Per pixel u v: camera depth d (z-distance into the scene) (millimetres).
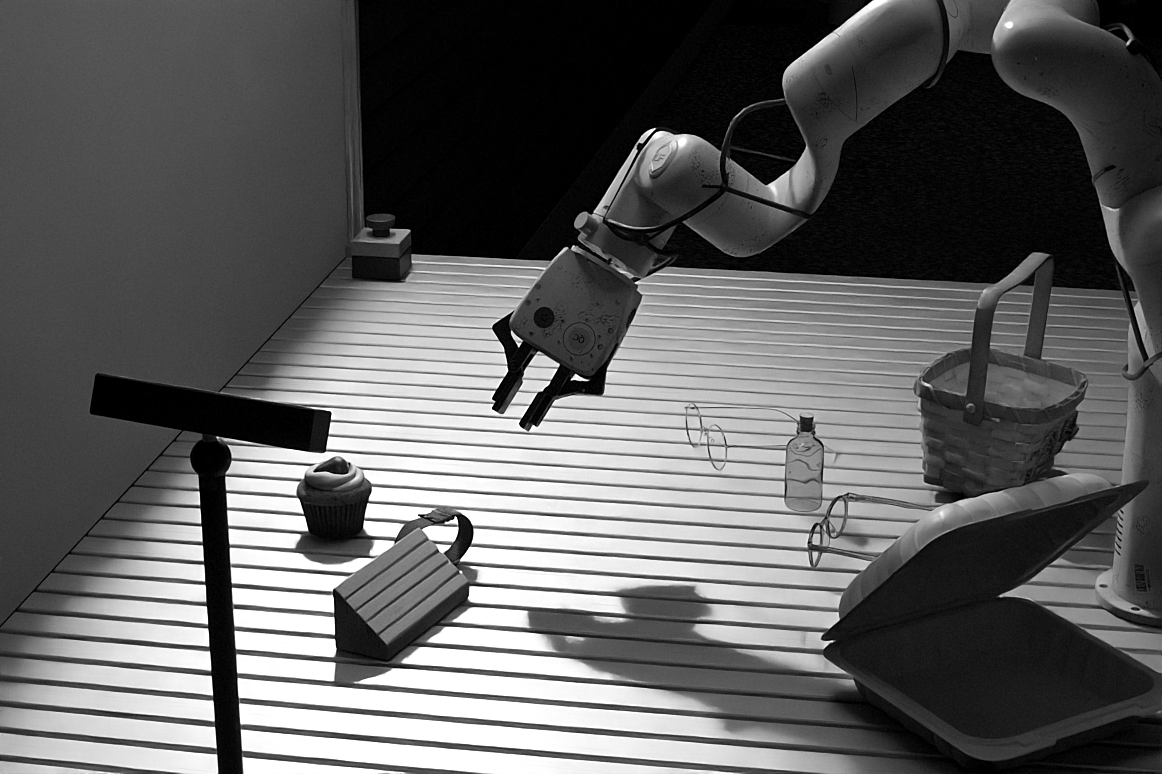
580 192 6031
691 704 1904
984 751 1748
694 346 2797
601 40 6260
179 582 2143
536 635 2030
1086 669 1925
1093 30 1871
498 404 2149
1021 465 2272
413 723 1872
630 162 2151
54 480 2154
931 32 1929
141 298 2364
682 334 2842
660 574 2155
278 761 1809
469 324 2879
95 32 2189
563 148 5778
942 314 2920
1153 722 1872
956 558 1980
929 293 3007
